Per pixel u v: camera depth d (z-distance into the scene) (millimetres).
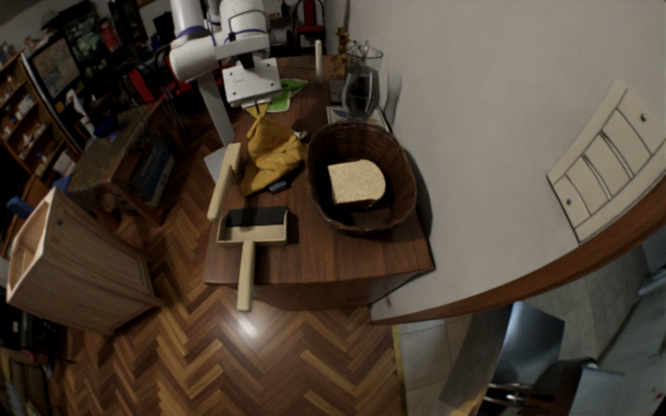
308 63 854
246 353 918
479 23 180
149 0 1660
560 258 118
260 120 422
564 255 115
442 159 353
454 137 307
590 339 653
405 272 364
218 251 383
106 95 1813
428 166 409
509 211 203
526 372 497
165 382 735
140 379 698
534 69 129
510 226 201
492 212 234
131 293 783
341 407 764
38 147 1055
